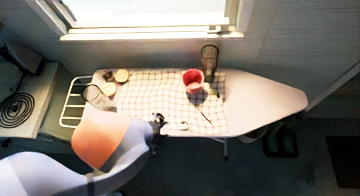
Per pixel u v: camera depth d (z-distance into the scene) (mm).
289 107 939
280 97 964
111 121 434
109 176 390
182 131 935
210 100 988
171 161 1727
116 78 1057
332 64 1071
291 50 985
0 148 1628
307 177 1584
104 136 411
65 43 1034
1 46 1088
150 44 1003
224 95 992
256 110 947
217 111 960
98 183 378
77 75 1338
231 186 1603
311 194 1532
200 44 982
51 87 1107
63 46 1058
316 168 1606
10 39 1029
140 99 1025
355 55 993
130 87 1061
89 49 1069
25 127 1005
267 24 842
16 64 1101
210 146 1753
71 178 359
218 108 967
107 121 429
